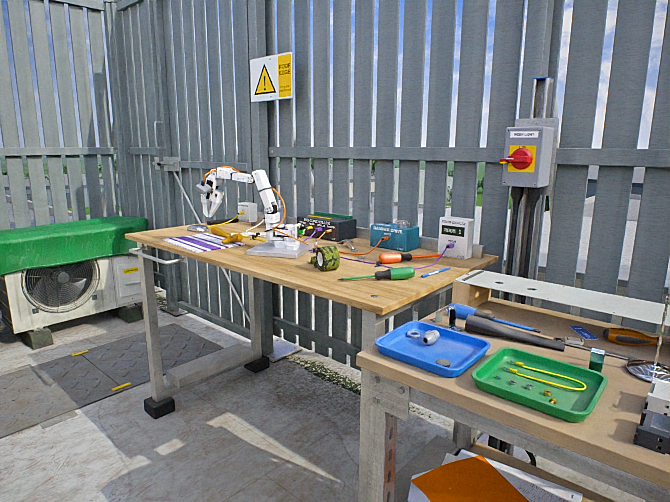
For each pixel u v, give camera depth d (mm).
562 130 1389
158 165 2796
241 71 2302
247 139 2294
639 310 869
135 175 3377
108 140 3264
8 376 2235
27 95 2842
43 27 2848
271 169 2323
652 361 774
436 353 841
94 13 3060
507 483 1079
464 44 1549
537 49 1315
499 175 1544
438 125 1664
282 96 2051
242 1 2152
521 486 1070
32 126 2890
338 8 1877
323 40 1958
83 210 3207
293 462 1653
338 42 1906
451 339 895
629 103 1260
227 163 2440
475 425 719
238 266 1308
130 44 3093
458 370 741
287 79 2013
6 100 2762
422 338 868
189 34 2552
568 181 1401
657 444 563
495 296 1625
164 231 1850
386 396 829
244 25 2170
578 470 620
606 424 624
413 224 1807
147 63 2980
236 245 1573
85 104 3110
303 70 2064
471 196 1624
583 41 1310
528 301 1281
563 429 614
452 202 1678
